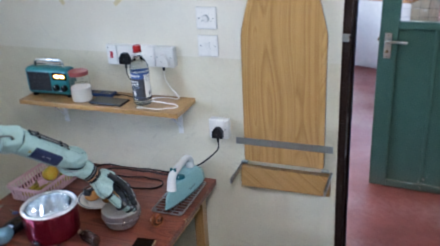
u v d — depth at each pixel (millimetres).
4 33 2406
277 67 1974
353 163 3972
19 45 2404
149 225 1993
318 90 1955
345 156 2083
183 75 2176
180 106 2113
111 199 1803
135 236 1932
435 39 3157
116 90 2322
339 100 1994
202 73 2142
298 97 1993
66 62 2354
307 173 2134
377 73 3355
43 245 1899
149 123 2333
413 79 3297
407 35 3211
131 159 2450
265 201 2287
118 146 2445
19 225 1994
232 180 2121
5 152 1490
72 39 2294
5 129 1477
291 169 2172
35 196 1994
